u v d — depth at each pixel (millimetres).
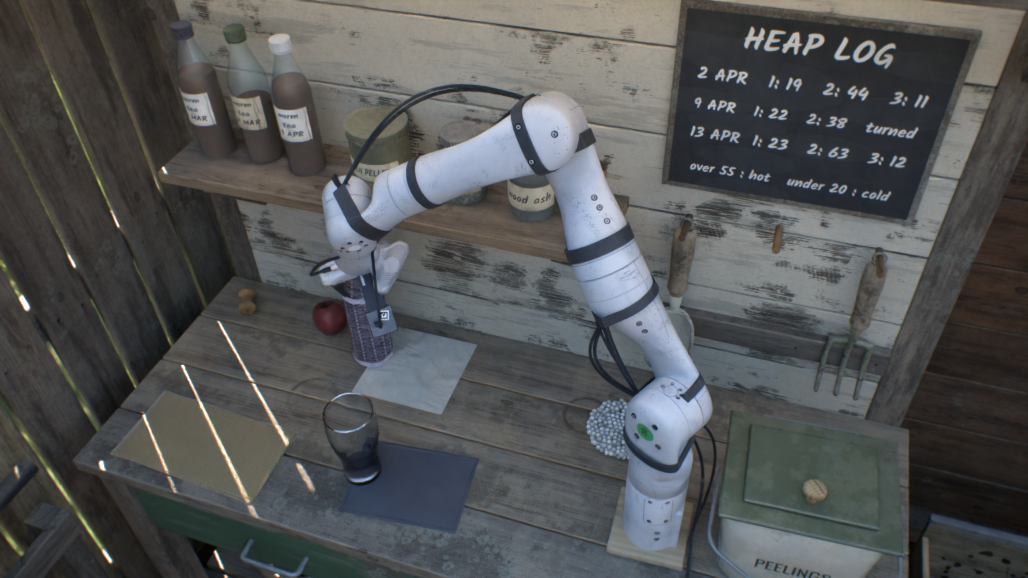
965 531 1623
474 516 1396
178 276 1828
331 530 1384
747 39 1127
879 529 1134
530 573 1318
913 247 1262
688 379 1146
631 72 1226
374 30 1324
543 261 1530
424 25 1288
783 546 1183
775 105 1175
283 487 1449
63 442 1605
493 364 1646
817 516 1146
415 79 1360
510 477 1451
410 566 1335
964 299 1570
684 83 1199
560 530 1372
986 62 1057
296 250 1738
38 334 1495
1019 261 1482
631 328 1114
